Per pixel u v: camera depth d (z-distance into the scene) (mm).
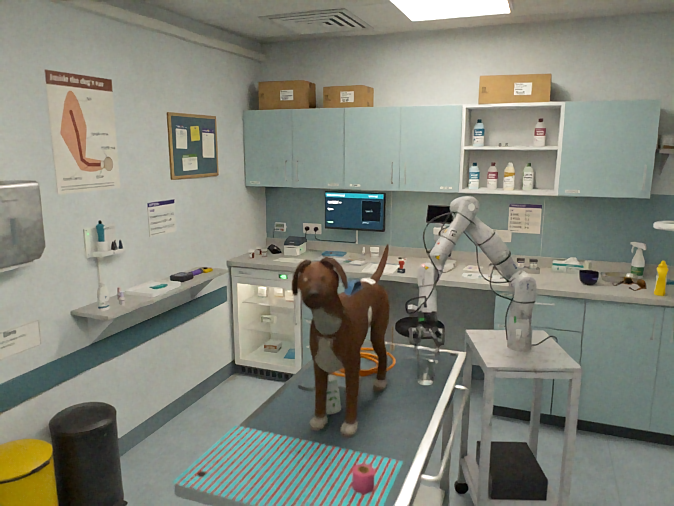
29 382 2402
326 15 3165
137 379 3089
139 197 2998
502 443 2548
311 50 3982
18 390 2353
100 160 2713
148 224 3082
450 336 4005
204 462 1486
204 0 2892
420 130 3485
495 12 2993
